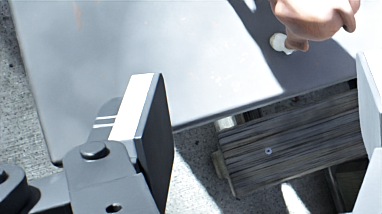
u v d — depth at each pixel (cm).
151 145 15.3
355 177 88.3
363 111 17.9
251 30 39.4
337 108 70.5
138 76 17.2
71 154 13.6
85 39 36.7
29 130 88.0
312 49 40.3
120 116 15.3
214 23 38.9
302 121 69.3
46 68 35.9
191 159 93.9
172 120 37.5
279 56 39.7
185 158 93.6
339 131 70.3
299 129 69.1
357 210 10.6
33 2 36.1
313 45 40.4
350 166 90.8
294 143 68.8
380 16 41.8
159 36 37.9
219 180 94.6
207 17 38.8
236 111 38.8
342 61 40.8
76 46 36.5
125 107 15.7
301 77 39.9
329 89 100.7
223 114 38.5
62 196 13.1
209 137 94.9
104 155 13.4
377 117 15.3
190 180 93.5
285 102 98.6
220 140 66.8
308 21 34.0
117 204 10.9
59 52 36.2
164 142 17.0
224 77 38.7
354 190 90.2
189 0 38.6
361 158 91.0
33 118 88.3
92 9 37.0
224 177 88.5
